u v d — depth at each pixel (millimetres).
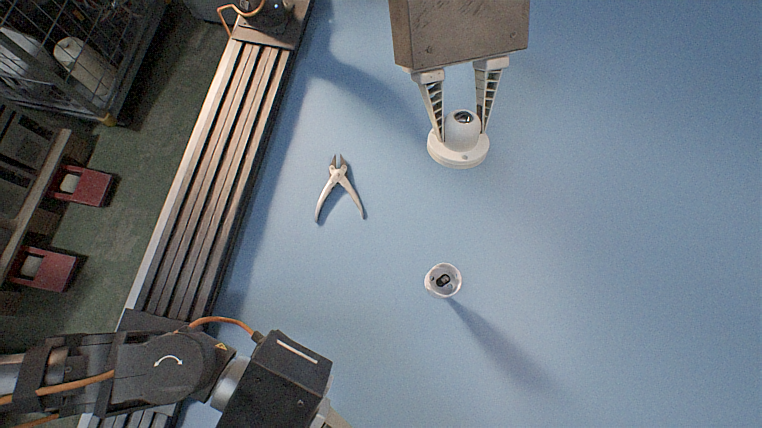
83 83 1593
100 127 1819
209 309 669
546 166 751
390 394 639
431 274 632
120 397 318
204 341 371
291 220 729
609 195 731
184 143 1786
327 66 827
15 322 1567
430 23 345
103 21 1696
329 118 791
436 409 632
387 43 841
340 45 842
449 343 661
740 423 617
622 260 695
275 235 722
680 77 802
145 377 326
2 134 1643
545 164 752
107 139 1800
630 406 627
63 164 1674
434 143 437
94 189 1649
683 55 817
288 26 803
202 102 1847
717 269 688
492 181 744
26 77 1479
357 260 705
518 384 640
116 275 1614
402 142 772
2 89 1561
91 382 348
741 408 623
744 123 769
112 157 1772
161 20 1888
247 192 730
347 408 635
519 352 654
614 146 760
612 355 650
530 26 847
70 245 1656
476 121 412
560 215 722
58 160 1618
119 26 1774
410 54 356
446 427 624
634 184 737
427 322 671
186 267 667
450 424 625
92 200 1638
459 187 742
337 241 716
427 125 782
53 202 1714
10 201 1504
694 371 640
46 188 1589
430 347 659
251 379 376
